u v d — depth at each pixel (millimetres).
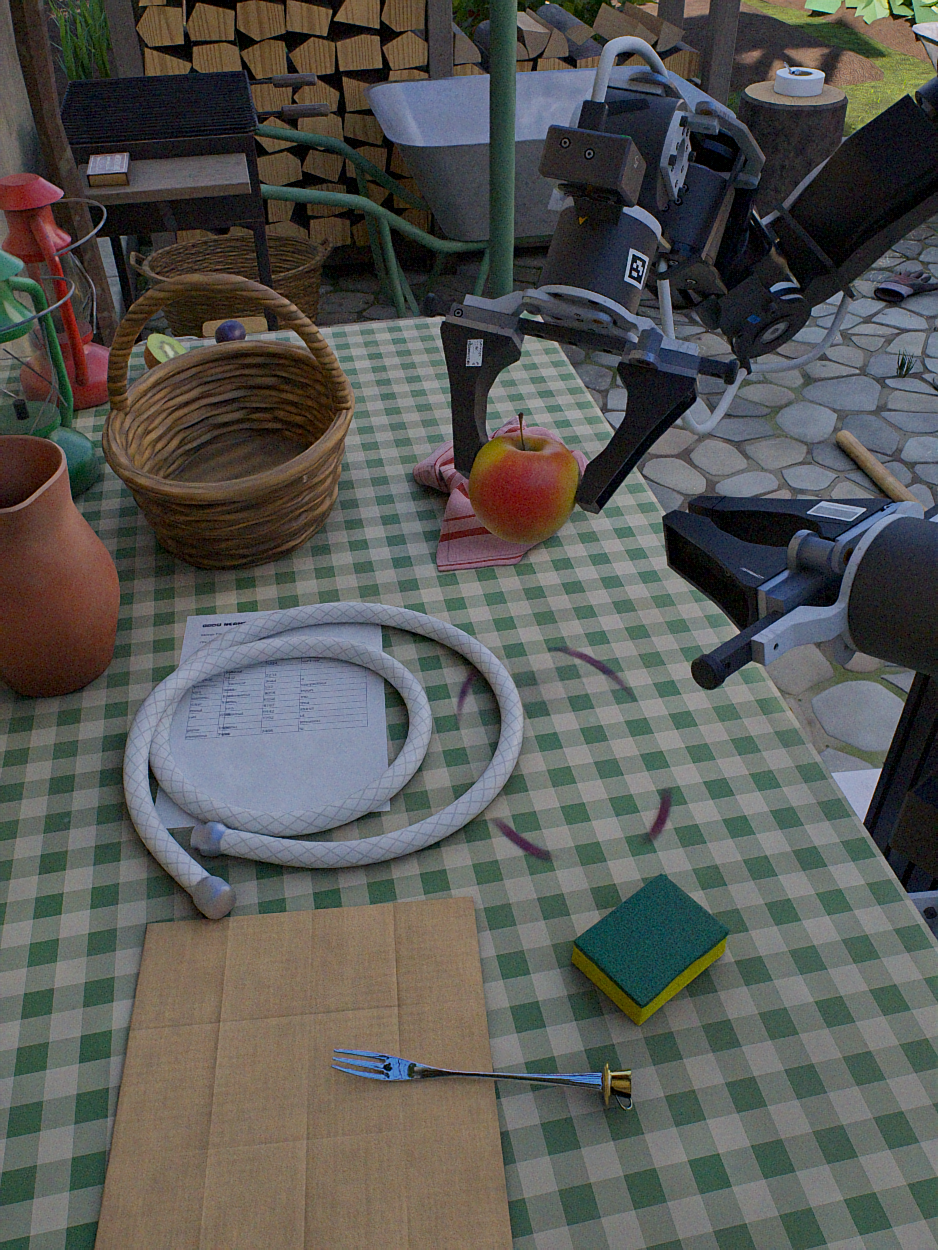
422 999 639
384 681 861
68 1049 621
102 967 663
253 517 926
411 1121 583
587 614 924
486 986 650
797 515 456
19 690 844
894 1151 572
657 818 748
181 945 669
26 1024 634
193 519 922
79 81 2180
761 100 3476
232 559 969
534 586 956
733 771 783
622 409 2758
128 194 1758
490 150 1686
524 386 1251
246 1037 621
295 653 874
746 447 2603
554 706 837
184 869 696
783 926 680
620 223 555
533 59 3226
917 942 670
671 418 574
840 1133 579
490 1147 571
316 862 708
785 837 735
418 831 721
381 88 2939
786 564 419
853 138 702
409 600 942
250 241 3081
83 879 714
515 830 742
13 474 815
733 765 787
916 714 862
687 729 816
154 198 1770
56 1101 597
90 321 1788
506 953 667
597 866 718
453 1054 612
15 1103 597
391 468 1113
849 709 1899
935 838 367
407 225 2685
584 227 558
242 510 921
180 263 3033
